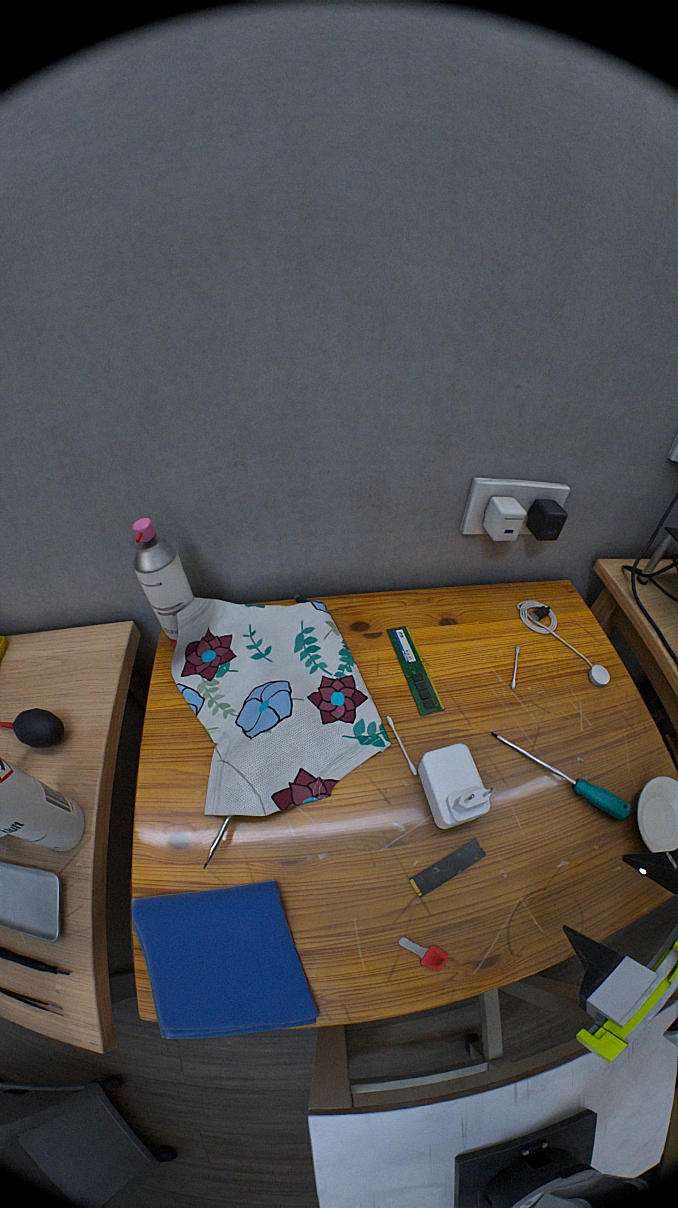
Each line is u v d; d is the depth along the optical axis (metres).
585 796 0.339
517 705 0.428
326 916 0.281
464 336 0.289
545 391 0.337
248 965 0.242
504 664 0.468
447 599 0.542
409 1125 0.119
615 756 0.377
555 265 0.218
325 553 0.493
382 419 0.358
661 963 0.110
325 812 0.348
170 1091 0.407
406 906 0.287
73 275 0.177
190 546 0.449
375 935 0.269
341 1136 0.112
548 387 0.332
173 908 0.263
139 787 0.351
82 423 0.296
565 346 0.291
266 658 0.452
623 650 0.873
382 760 0.385
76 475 0.338
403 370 0.317
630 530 0.521
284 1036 0.588
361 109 0.095
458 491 0.440
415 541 0.497
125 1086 0.380
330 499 0.429
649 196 0.111
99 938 0.255
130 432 0.319
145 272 0.200
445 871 0.306
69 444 0.308
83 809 0.334
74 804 0.321
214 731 0.397
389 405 0.346
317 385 0.321
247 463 0.377
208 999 0.214
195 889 0.289
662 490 0.454
